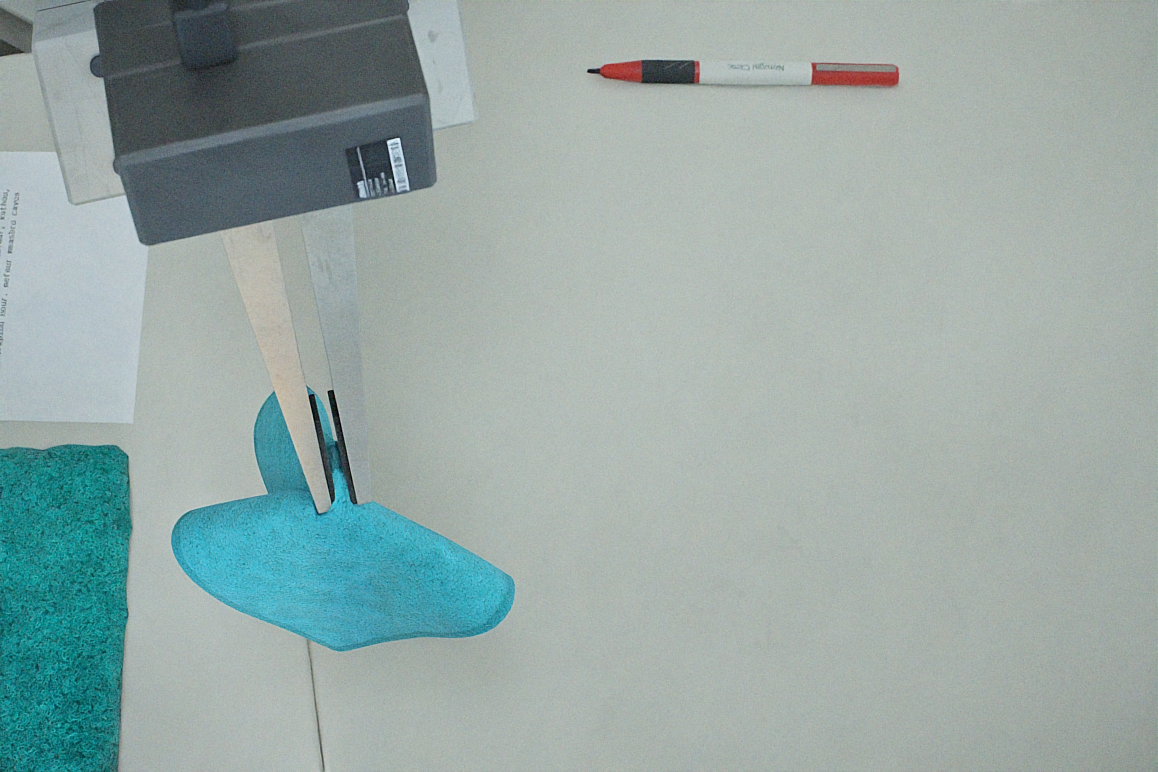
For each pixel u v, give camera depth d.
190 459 0.867
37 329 0.884
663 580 0.856
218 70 0.435
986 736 0.837
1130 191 0.926
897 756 0.833
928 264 0.909
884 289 0.904
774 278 0.904
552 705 0.836
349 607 0.701
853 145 0.928
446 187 0.915
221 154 0.429
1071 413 0.887
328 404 0.878
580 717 0.835
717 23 0.948
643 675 0.842
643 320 0.896
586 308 0.897
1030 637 0.852
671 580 0.856
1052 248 0.914
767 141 0.928
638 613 0.851
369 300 0.895
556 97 0.932
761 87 0.937
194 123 0.428
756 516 0.867
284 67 0.435
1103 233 0.918
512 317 0.894
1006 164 0.928
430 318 0.893
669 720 0.835
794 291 0.903
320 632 0.723
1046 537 0.867
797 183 0.921
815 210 0.917
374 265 0.900
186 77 0.434
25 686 0.814
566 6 0.949
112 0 0.446
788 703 0.839
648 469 0.872
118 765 0.821
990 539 0.866
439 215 0.910
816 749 0.833
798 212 0.916
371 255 0.902
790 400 0.885
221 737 0.827
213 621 0.843
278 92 0.432
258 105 0.430
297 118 0.428
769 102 0.935
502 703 0.836
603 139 0.925
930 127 0.933
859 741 0.835
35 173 0.910
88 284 0.892
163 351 0.884
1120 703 0.843
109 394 0.875
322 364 0.884
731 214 0.914
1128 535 0.869
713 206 0.915
